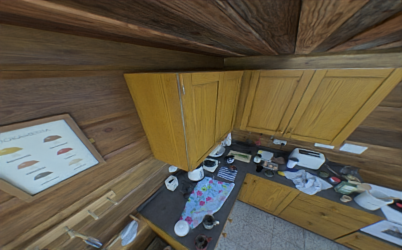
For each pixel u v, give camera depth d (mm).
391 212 970
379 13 304
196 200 1079
